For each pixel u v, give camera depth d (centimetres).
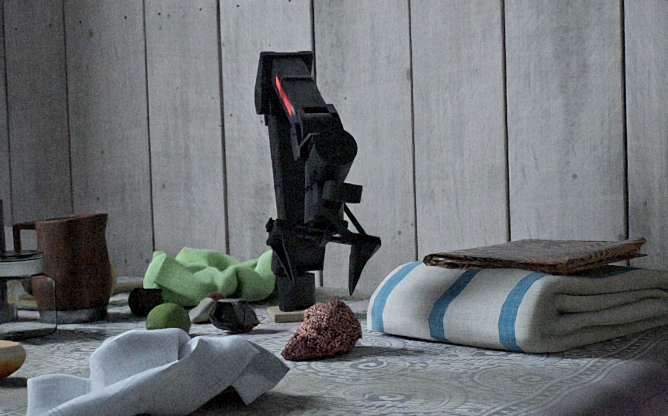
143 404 125.9
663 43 207.3
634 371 151.6
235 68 257.4
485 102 226.1
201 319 194.9
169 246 270.0
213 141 261.4
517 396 137.3
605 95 213.4
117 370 130.0
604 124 213.9
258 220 256.6
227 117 259.3
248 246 258.5
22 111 293.2
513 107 223.1
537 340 157.6
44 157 290.1
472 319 164.1
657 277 179.1
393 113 237.4
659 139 208.7
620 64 211.6
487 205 227.2
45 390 130.9
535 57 220.1
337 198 165.0
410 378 147.9
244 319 185.5
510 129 223.7
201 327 192.7
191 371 131.4
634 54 210.1
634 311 174.3
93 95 279.8
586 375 148.3
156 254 217.2
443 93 230.7
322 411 131.5
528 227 222.9
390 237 239.5
